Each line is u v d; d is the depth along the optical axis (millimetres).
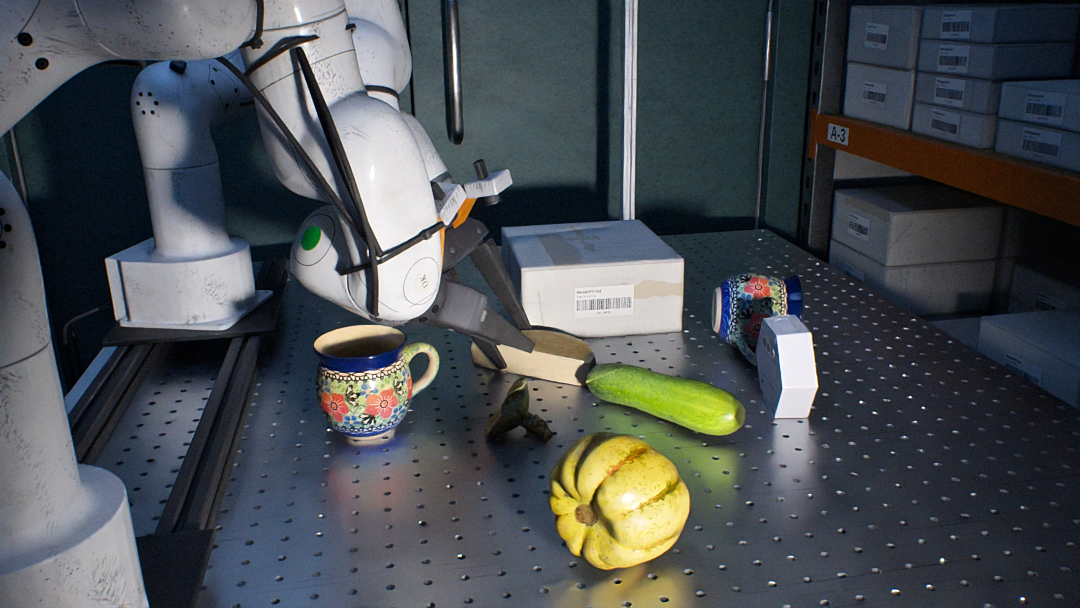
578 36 1587
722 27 1628
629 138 1389
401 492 733
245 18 554
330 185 629
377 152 623
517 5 1552
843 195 1577
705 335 1058
